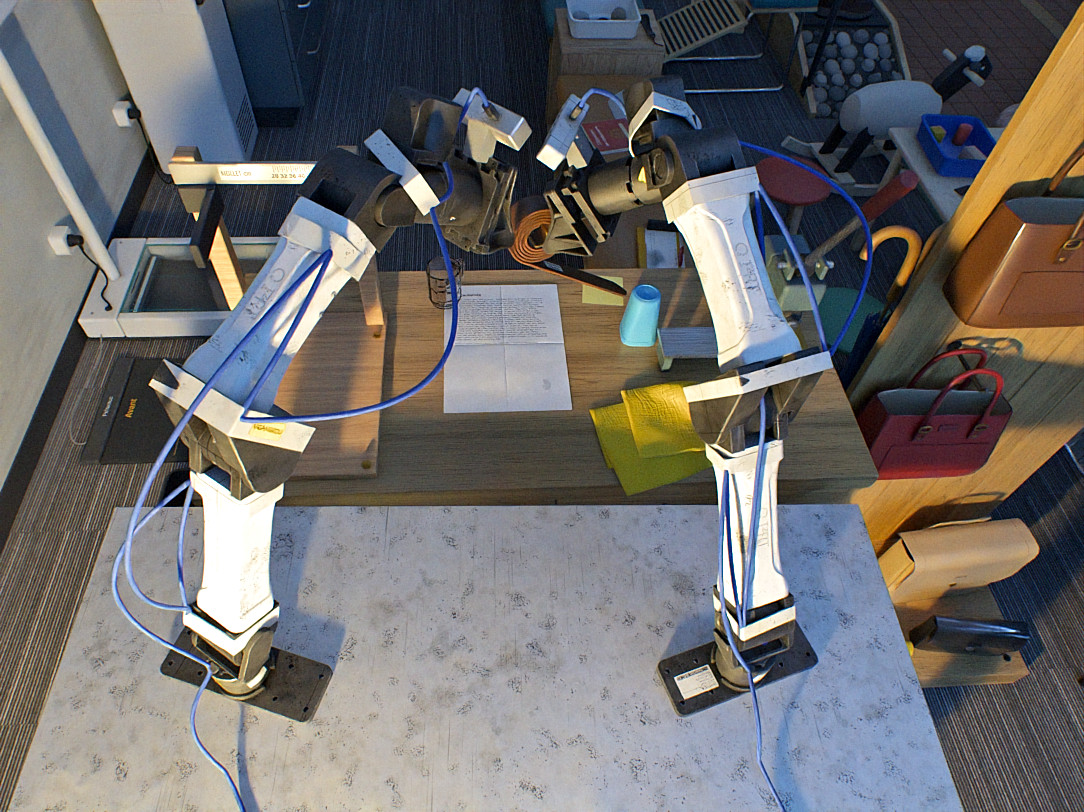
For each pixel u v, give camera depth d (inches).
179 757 33.40
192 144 111.94
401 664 36.33
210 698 35.00
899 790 33.77
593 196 32.94
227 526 27.87
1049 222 43.66
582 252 35.07
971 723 70.57
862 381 56.58
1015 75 147.08
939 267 47.50
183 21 97.79
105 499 81.42
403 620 37.68
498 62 142.06
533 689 35.85
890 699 36.25
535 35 149.12
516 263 107.51
